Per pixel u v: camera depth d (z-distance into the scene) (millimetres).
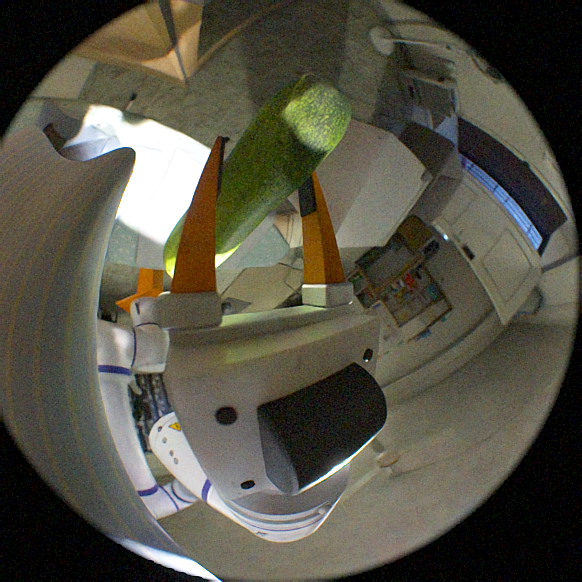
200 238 55
